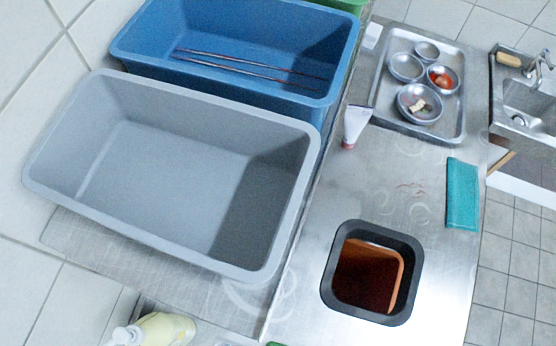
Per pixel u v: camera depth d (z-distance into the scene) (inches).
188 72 12.67
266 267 9.73
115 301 21.77
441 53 40.62
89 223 13.47
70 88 12.69
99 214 10.21
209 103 12.13
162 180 14.27
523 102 41.84
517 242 64.65
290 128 11.86
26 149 11.35
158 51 16.57
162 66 12.81
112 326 22.10
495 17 37.04
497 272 61.99
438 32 42.64
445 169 33.65
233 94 13.53
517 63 39.02
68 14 11.16
